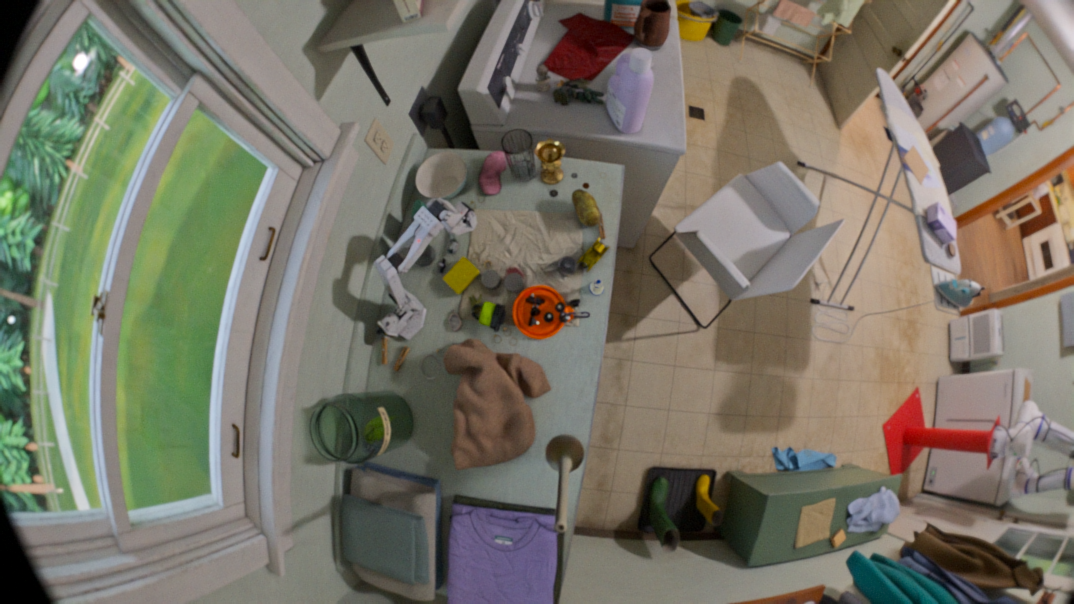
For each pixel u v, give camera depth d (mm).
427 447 768
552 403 788
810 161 1946
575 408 784
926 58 1379
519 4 918
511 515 690
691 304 1749
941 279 843
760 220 1360
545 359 812
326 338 652
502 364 773
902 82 1796
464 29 992
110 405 155
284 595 389
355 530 602
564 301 829
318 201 530
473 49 1119
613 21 1034
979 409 1023
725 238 1345
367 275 782
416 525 610
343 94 551
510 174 924
